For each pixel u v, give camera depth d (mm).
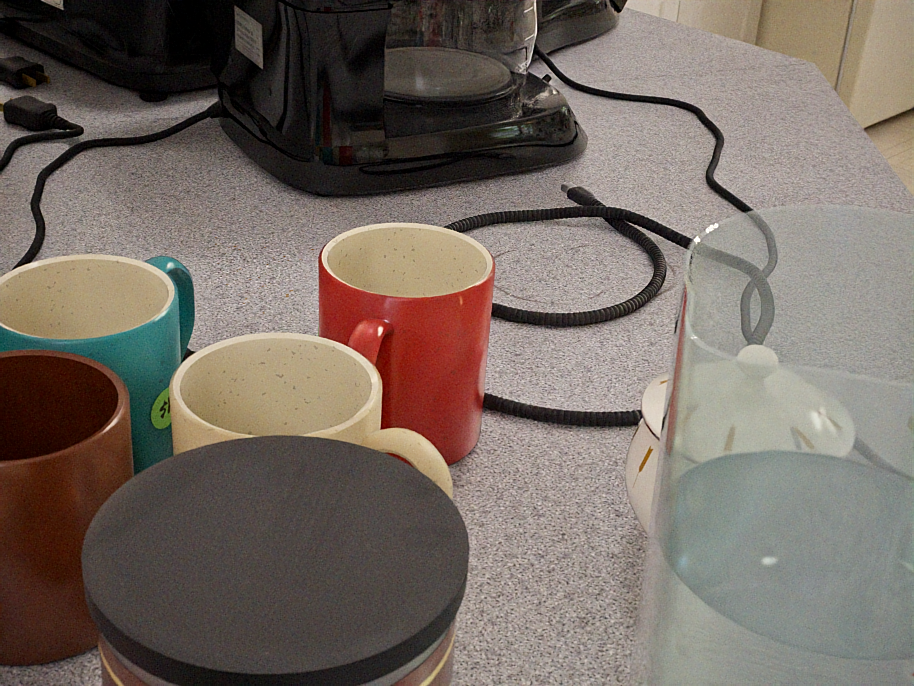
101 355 556
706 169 1011
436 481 511
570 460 666
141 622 349
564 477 653
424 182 935
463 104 968
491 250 869
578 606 572
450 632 381
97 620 359
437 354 614
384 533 389
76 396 547
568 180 978
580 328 785
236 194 924
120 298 625
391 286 679
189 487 403
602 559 600
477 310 618
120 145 988
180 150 987
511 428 689
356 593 365
